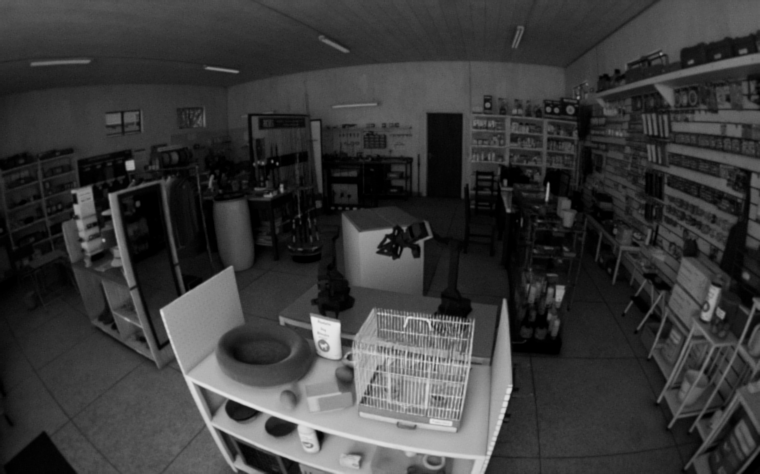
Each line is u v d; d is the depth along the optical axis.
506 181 5.255
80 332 2.306
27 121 3.156
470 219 4.524
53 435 1.095
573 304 3.054
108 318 2.422
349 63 7.539
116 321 2.148
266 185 4.363
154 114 6.483
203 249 4.650
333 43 5.353
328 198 6.635
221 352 1.167
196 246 4.507
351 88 7.996
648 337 2.176
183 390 1.920
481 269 4.012
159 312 2.119
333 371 1.258
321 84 8.161
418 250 1.316
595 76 4.527
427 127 7.889
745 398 0.721
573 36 4.108
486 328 1.574
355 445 1.192
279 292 3.484
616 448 1.349
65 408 1.370
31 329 2.089
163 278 2.170
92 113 4.716
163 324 2.154
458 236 5.261
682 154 2.206
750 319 0.935
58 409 1.328
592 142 4.873
